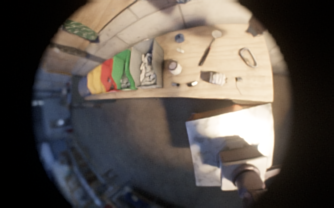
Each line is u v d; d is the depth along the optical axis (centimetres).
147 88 48.3
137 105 148.1
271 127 27.3
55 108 417.2
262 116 30.1
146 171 152.6
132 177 178.5
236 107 65.9
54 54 36.2
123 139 175.5
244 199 12.9
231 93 30.4
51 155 499.7
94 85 65.3
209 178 44.4
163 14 28.8
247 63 24.8
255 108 32.0
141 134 148.7
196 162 48.4
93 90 78.5
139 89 52.5
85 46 42.3
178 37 36.6
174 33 39.2
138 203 130.7
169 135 123.7
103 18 24.9
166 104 122.7
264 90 23.1
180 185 120.0
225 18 24.3
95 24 27.0
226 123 39.9
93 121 255.6
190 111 107.9
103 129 219.3
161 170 135.3
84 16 19.8
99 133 237.4
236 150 32.2
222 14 22.6
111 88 60.2
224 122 40.4
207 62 33.8
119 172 206.2
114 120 185.9
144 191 165.1
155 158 138.9
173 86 42.3
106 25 31.4
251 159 21.8
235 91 29.5
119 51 61.1
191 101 106.4
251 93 26.2
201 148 46.8
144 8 24.9
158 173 139.0
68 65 61.5
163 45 42.9
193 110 106.0
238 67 27.7
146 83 45.0
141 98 142.9
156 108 130.7
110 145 208.3
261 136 30.3
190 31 35.1
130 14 27.4
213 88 33.8
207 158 45.2
